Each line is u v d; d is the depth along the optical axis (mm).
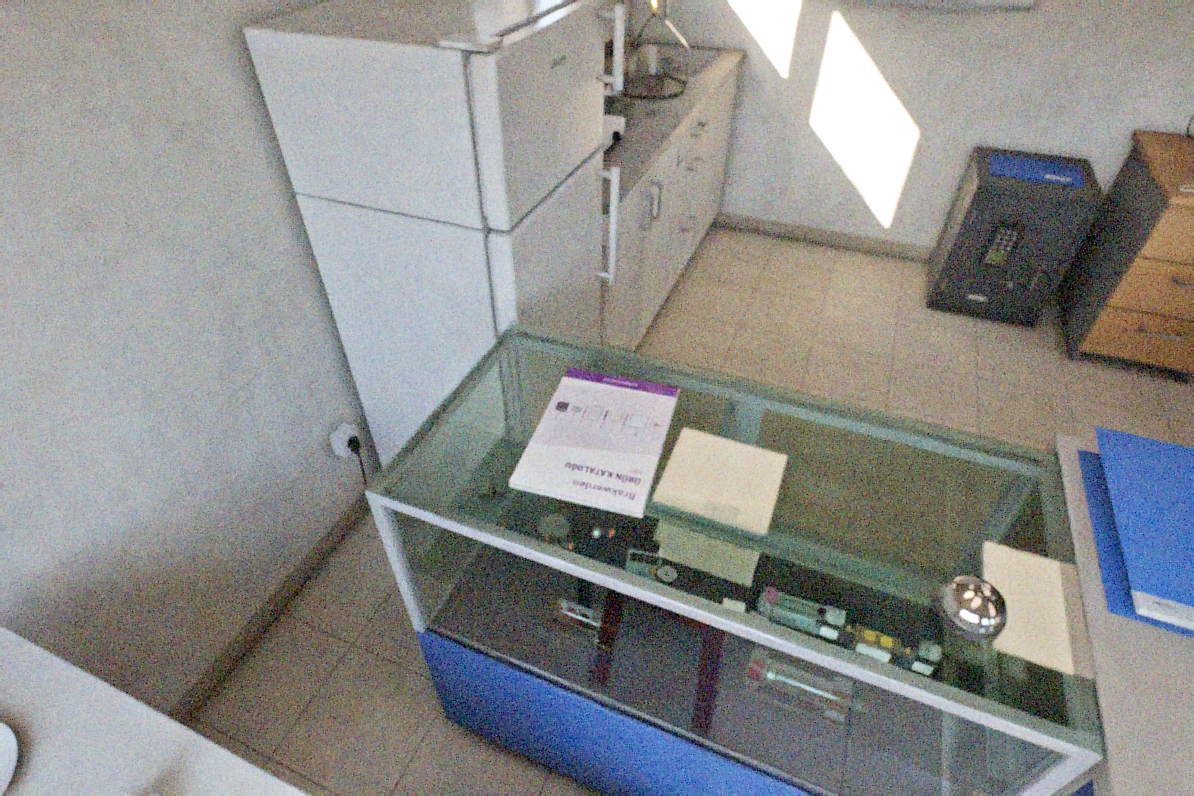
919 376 2677
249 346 1548
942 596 826
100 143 1130
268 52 1295
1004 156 2827
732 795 1183
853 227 3389
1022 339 2856
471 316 1535
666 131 2288
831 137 3163
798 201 3419
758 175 3417
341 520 2071
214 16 1259
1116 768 698
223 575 1662
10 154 1015
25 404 1128
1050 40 2617
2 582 1169
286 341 1653
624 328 2431
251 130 1400
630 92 2613
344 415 1947
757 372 2711
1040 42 2634
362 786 1563
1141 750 711
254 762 1607
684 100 2538
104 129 1130
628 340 2530
